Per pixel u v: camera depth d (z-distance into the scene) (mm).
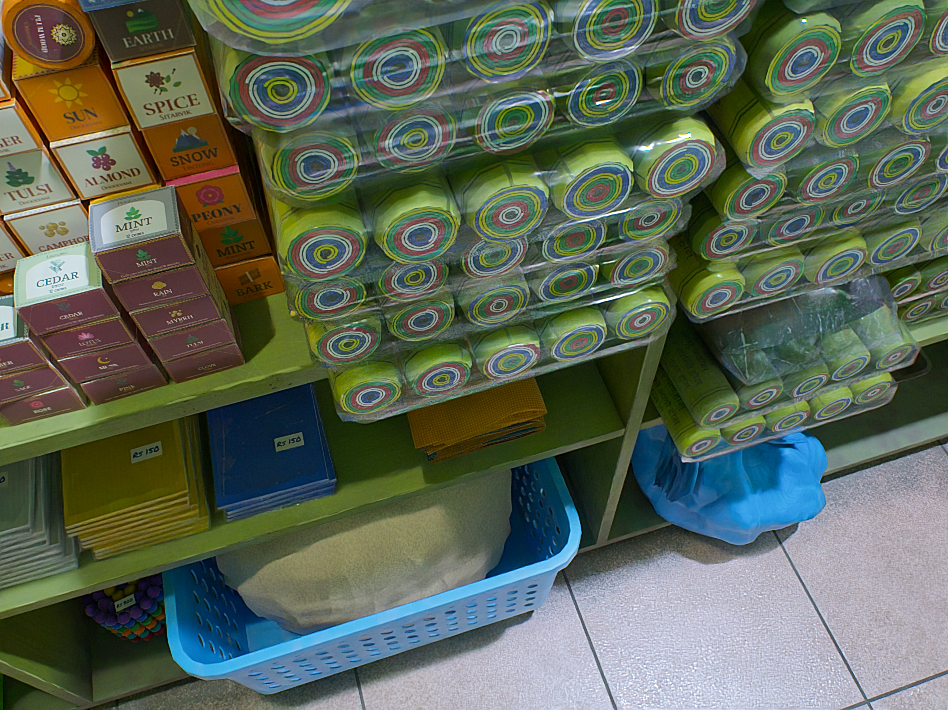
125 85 460
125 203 500
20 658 923
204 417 910
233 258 604
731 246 570
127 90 463
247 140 686
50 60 442
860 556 1222
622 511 1212
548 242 492
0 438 580
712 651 1150
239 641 1081
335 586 920
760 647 1151
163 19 439
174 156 514
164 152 509
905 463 1307
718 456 1087
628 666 1142
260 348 618
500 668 1146
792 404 837
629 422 873
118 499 755
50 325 514
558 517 986
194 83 472
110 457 779
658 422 899
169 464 773
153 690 1144
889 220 608
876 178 532
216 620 1016
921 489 1280
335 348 522
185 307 539
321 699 1130
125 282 505
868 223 618
